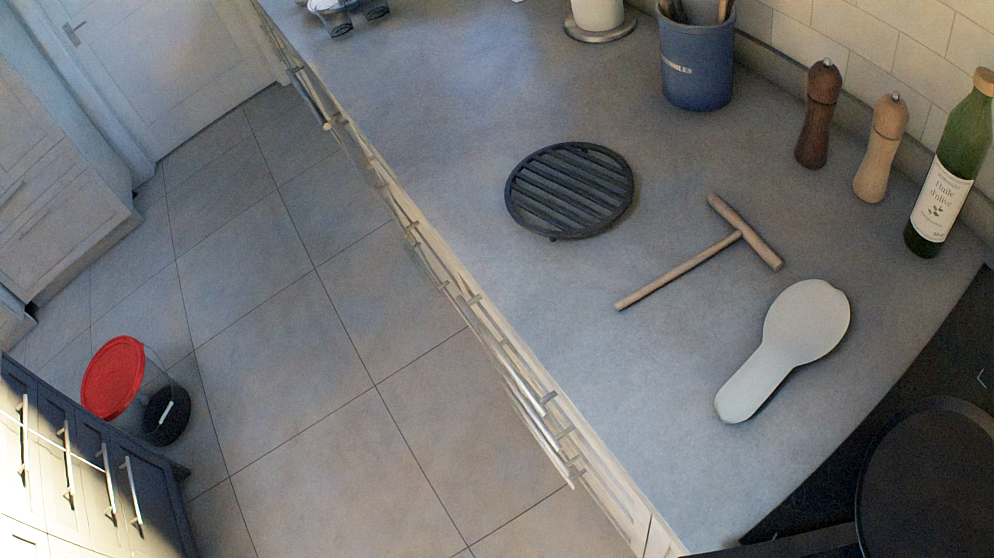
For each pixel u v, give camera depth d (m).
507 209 0.774
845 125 0.720
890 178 0.656
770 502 0.486
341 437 1.679
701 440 0.545
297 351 1.912
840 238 0.629
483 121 0.921
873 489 0.446
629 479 0.553
